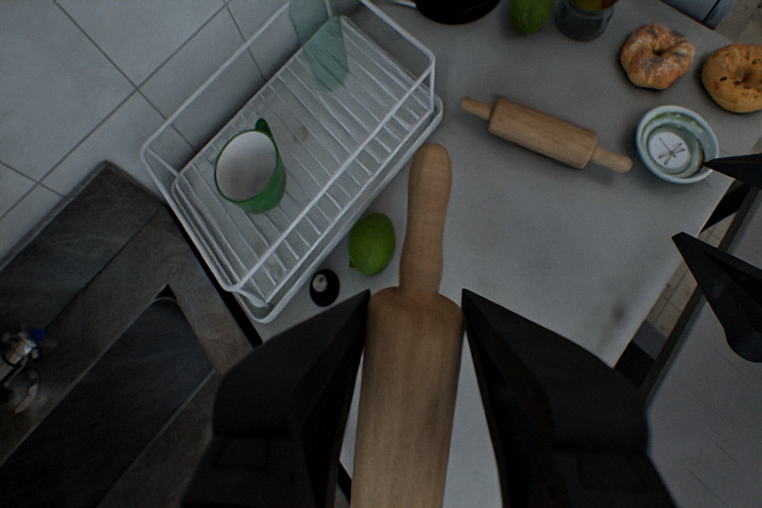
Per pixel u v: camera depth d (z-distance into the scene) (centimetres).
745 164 18.6
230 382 7.4
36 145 36.9
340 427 10.8
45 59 33.7
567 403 6.6
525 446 9.7
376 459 12.2
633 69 45.6
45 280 44.6
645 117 42.8
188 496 6.3
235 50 47.7
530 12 47.4
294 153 47.2
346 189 47.9
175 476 62.9
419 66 53.0
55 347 47.2
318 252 45.6
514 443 9.8
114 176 43.9
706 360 41.2
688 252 22.8
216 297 46.1
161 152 47.8
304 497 8.0
